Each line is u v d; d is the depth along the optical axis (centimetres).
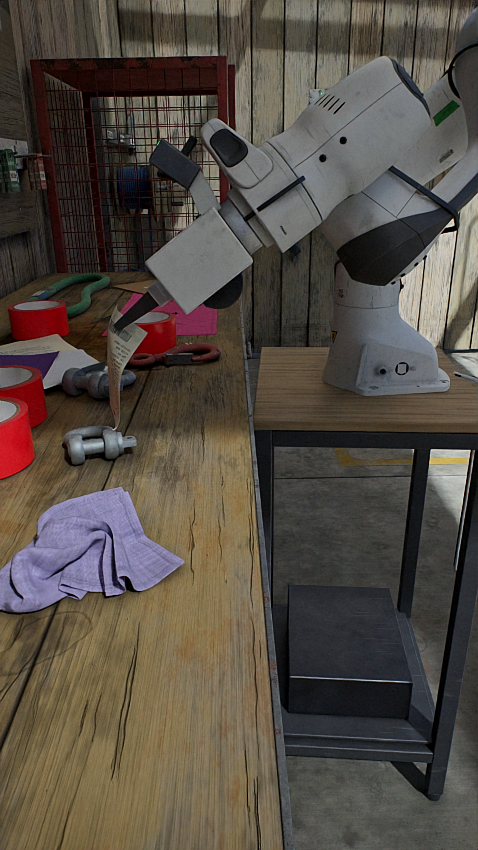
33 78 177.9
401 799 121.7
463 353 412.7
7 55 154.6
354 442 92.2
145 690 35.6
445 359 119.6
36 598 41.2
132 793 29.7
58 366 94.0
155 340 99.5
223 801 29.2
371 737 118.1
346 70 345.1
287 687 129.9
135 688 35.7
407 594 149.0
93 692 35.5
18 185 139.6
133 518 48.8
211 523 52.4
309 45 340.1
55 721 33.7
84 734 32.9
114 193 269.4
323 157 50.9
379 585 184.4
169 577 45.5
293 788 124.3
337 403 98.1
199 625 40.6
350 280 99.0
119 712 34.2
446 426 89.9
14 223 157.3
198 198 54.6
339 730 119.7
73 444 61.8
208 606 42.4
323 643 127.9
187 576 45.6
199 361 95.3
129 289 156.3
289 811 29.0
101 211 257.1
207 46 339.9
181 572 46.0
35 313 109.3
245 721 33.5
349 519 219.5
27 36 180.8
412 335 102.4
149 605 42.6
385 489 239.5
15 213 158.2
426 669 153.2
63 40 220.6
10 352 103.7
